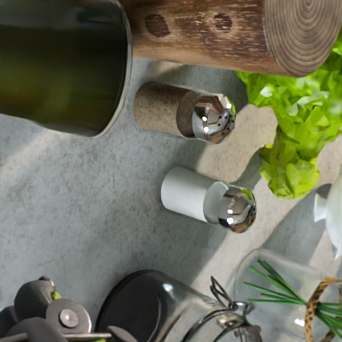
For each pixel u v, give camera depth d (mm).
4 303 401
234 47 323
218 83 507
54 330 145
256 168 568
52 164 406
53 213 414
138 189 466
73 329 174
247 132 548
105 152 436
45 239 414
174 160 488
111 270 463
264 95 455
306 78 425
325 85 426
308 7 319
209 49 341
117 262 466
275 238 615
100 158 434
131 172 458
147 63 448
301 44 321
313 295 516
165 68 461
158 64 456
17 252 400
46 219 411
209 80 499
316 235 671
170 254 507
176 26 349
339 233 604
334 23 340
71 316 177
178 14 344
